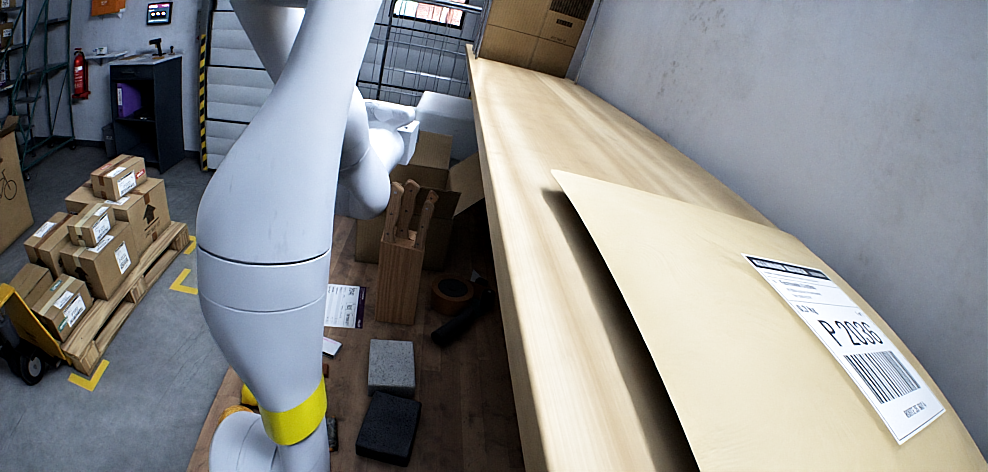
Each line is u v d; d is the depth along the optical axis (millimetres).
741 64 455
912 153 223
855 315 158
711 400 103
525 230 206
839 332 137
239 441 258
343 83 198
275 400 223
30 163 1994
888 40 233
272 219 189
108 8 1861
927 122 204
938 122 192
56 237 1164
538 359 129
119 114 2251
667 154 508
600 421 112
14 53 1502
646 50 722
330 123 200
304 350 234
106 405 1045
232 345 202
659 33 676
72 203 1349
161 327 1508
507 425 722
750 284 161
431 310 947
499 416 736
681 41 602
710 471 86
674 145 604
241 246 185
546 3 924
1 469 464
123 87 2157
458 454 642
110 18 2010
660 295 145
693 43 567
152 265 1777
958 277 173
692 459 105
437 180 1291
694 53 564
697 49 556
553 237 207
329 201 224
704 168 524
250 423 279
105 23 2014
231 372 626
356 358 759
